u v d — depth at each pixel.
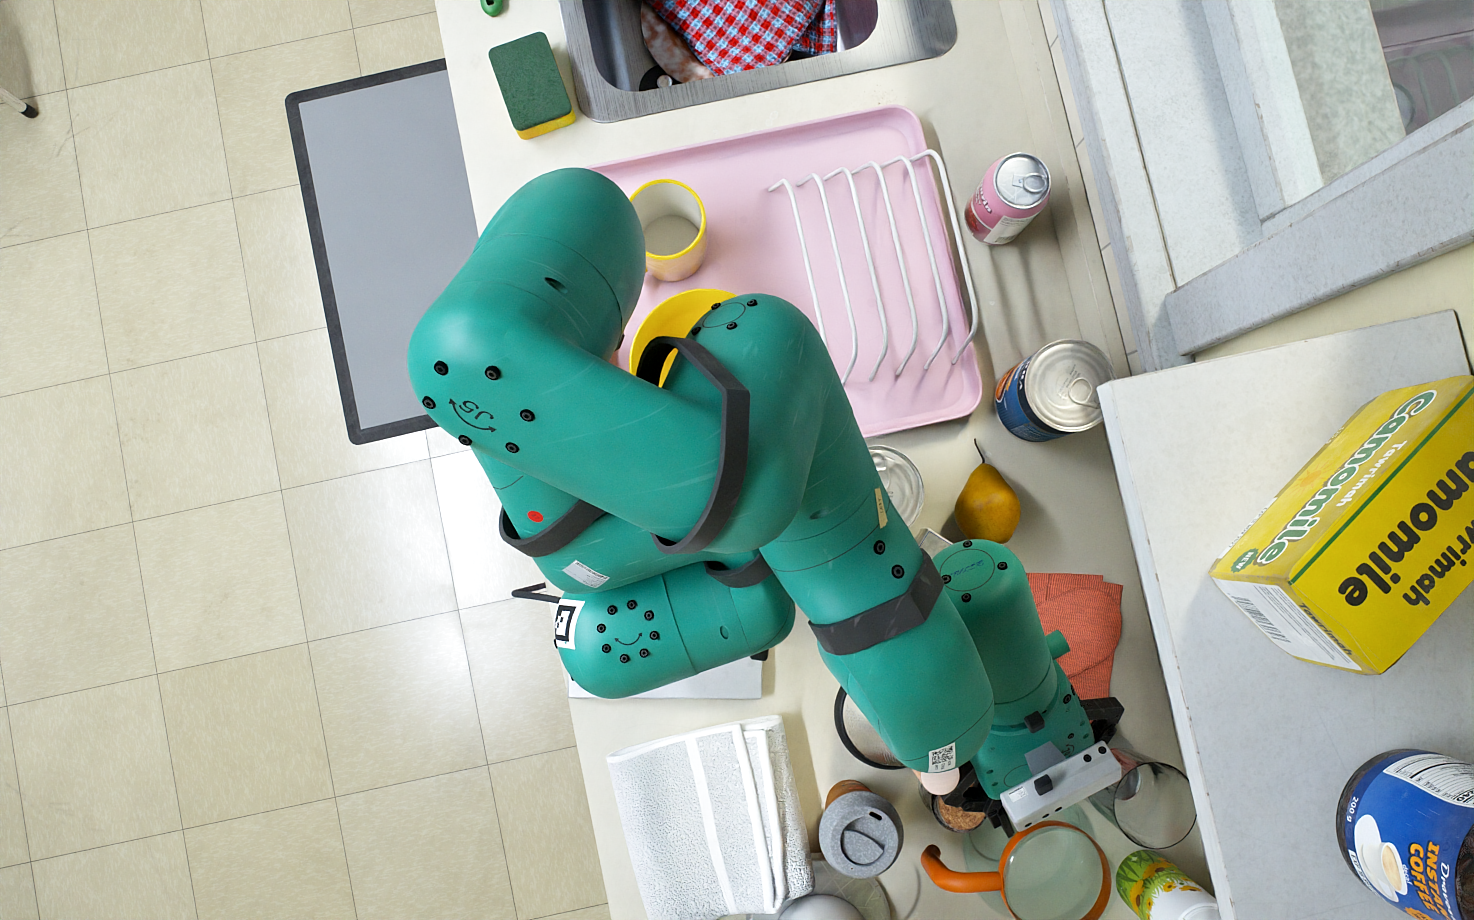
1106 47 0.844
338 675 1.882
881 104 1.035
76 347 1.931
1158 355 0.823
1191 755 0.510
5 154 1.961
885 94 1.036
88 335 1.933
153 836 1.857
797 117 1.034
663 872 0.931
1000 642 0.654
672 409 0.424
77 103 1.970
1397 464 0.437
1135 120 0.839
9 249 1.946
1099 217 0.947
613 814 0.977
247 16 1.986
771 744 0.945
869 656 0.558
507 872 1.854
